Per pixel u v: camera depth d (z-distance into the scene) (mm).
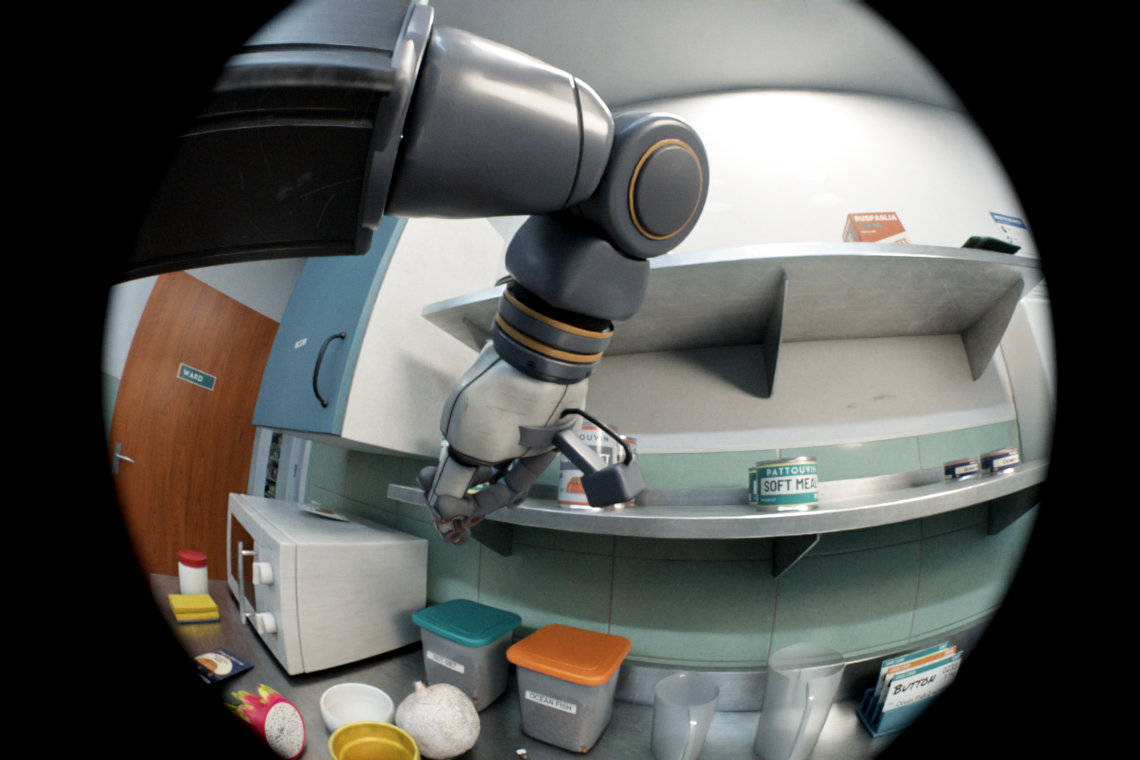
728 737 286
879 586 354
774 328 464
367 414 493
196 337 1012
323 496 923
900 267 298
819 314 449
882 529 387
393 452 640
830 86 691
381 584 512
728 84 836
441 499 172
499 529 598
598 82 915
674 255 399
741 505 477
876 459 430
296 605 336
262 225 57
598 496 151
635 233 119
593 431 405
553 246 127
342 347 483
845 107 653
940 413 389
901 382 442
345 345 480
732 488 516
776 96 768
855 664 302
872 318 428
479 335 589
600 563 560
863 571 378
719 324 523
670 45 731
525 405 153
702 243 691
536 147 78
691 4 560
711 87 866
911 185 509
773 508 301
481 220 823
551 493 632
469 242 776
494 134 70
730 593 461
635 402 636
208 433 1072
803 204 623
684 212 122
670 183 108
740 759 228
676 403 606
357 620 436
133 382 627
